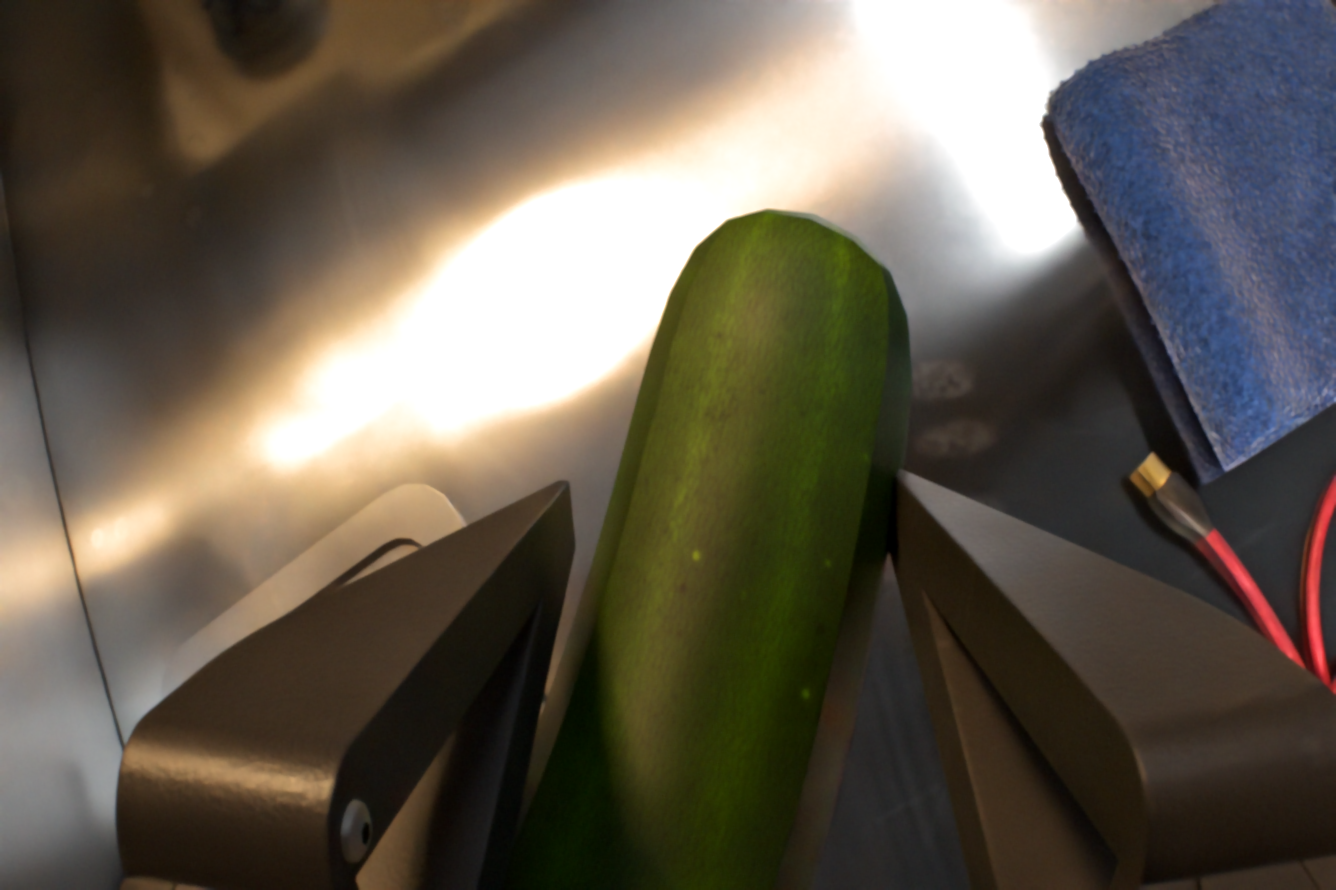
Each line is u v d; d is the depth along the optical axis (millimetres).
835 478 131
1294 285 372
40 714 375
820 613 130
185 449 450
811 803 130
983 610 104
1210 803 68
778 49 449
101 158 497
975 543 111
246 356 455
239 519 438
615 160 448
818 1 452
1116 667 80
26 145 510
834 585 131
